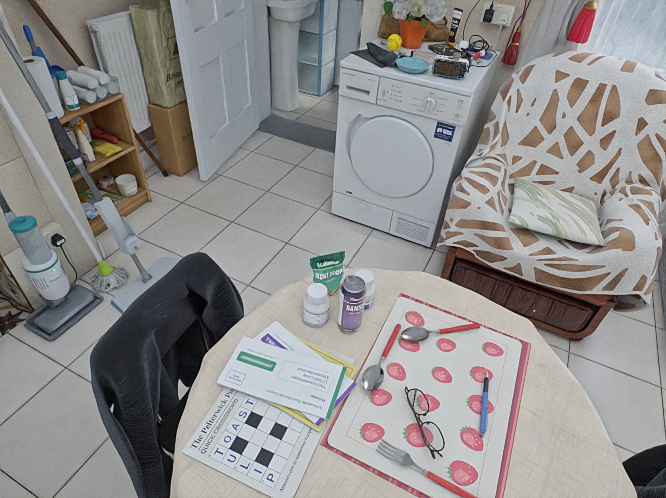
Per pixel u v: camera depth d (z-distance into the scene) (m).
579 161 1.914
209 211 2.478
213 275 1.074
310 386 0.806
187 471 0.698
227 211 2.488
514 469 0.732
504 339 0.928
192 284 1.018
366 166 2.184
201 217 2.433
